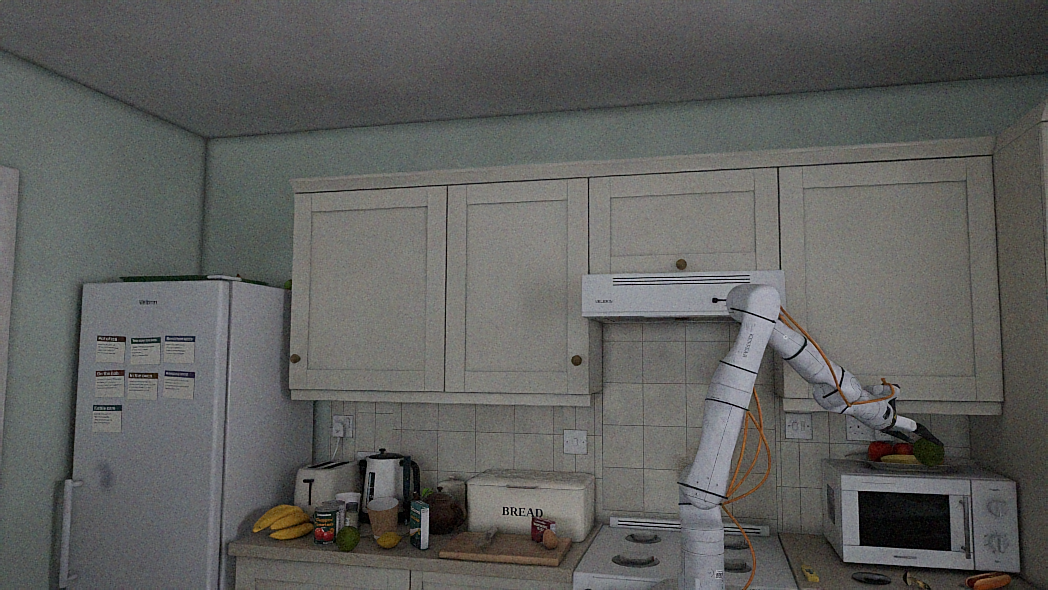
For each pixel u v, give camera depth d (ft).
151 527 7.681
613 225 7.872
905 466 6.938
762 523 8.169
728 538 7.714
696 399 8.452
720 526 5.210
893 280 7.153
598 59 7.538
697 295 7.058
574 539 7.637
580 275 7.888
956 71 7.807
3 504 7.322
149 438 7.776
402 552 7.206
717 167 7.601
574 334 7.851
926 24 6.709
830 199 7.356
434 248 8.325
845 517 6.807
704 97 8.628
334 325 8.580
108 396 7.940
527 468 8.867
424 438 9.219
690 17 6.594
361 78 8.088
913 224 7.151
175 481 7.656
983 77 7.970
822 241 7.342
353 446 9.445
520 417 8.940
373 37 7.042
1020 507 6.509
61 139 8.047
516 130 9.277
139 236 9.133
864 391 5.711
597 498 8.634
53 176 7.941
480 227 8.239
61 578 7.666
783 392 7.352
